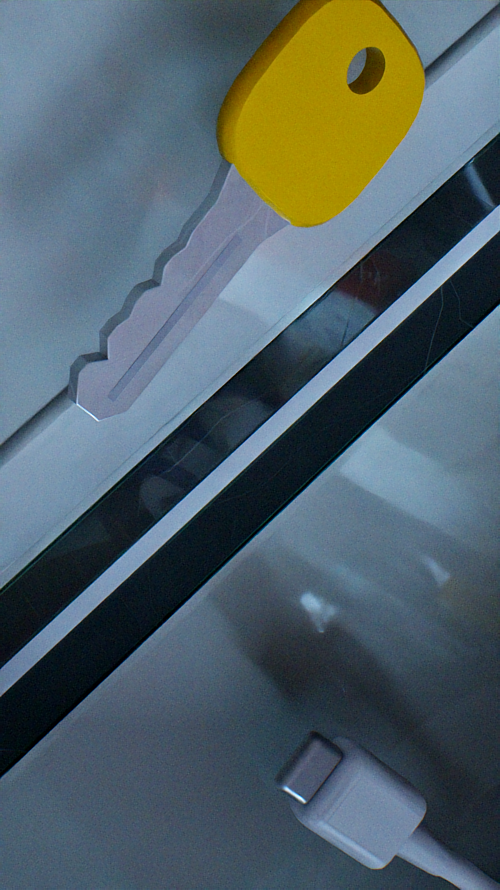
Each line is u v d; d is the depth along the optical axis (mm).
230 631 223
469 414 235
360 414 210
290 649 231
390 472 230
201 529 207
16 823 212
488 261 220
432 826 264
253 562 221
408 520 236
